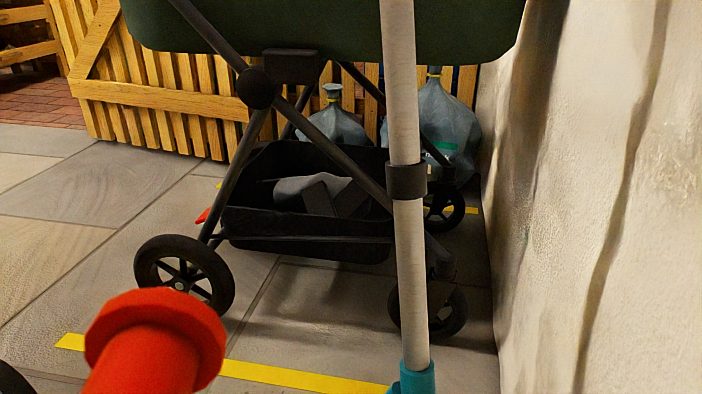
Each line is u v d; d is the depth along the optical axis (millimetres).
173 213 1450
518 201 939
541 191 741
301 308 1072
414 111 434
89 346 137
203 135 1729
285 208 1169
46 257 1240
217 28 793
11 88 2711
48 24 2799
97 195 1552
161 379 121
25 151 1880
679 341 318
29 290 1120
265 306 1077
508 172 1104
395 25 407
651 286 363
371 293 1120
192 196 1550
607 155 476
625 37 449
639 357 367
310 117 1633
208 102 1609
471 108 1625
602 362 433
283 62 746
